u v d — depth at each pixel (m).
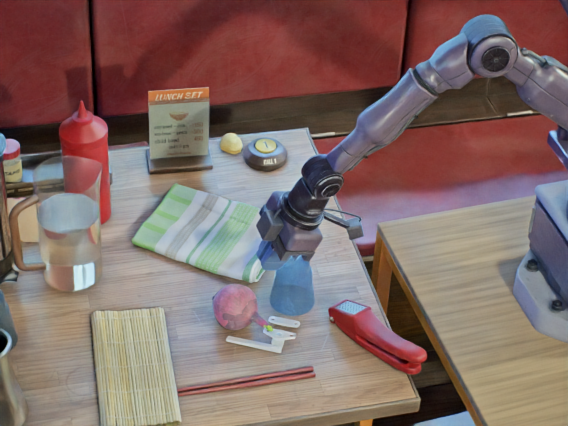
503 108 3.110
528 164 2.945
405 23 2.918
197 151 2.461
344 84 2.981
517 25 2.986
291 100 3.022
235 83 2.912
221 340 2.128
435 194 2.854
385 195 2.845
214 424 1.995
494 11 2.947
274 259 2.035
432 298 2.195
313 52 2.907
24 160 2.424
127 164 2.458
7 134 2.901
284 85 2.945
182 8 2.760
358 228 2.031
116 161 2.464
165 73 2.853
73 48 2.759
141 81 2.851
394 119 1.879
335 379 2.073
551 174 2.921
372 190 2.856
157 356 2.084
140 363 2.071
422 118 3.066
